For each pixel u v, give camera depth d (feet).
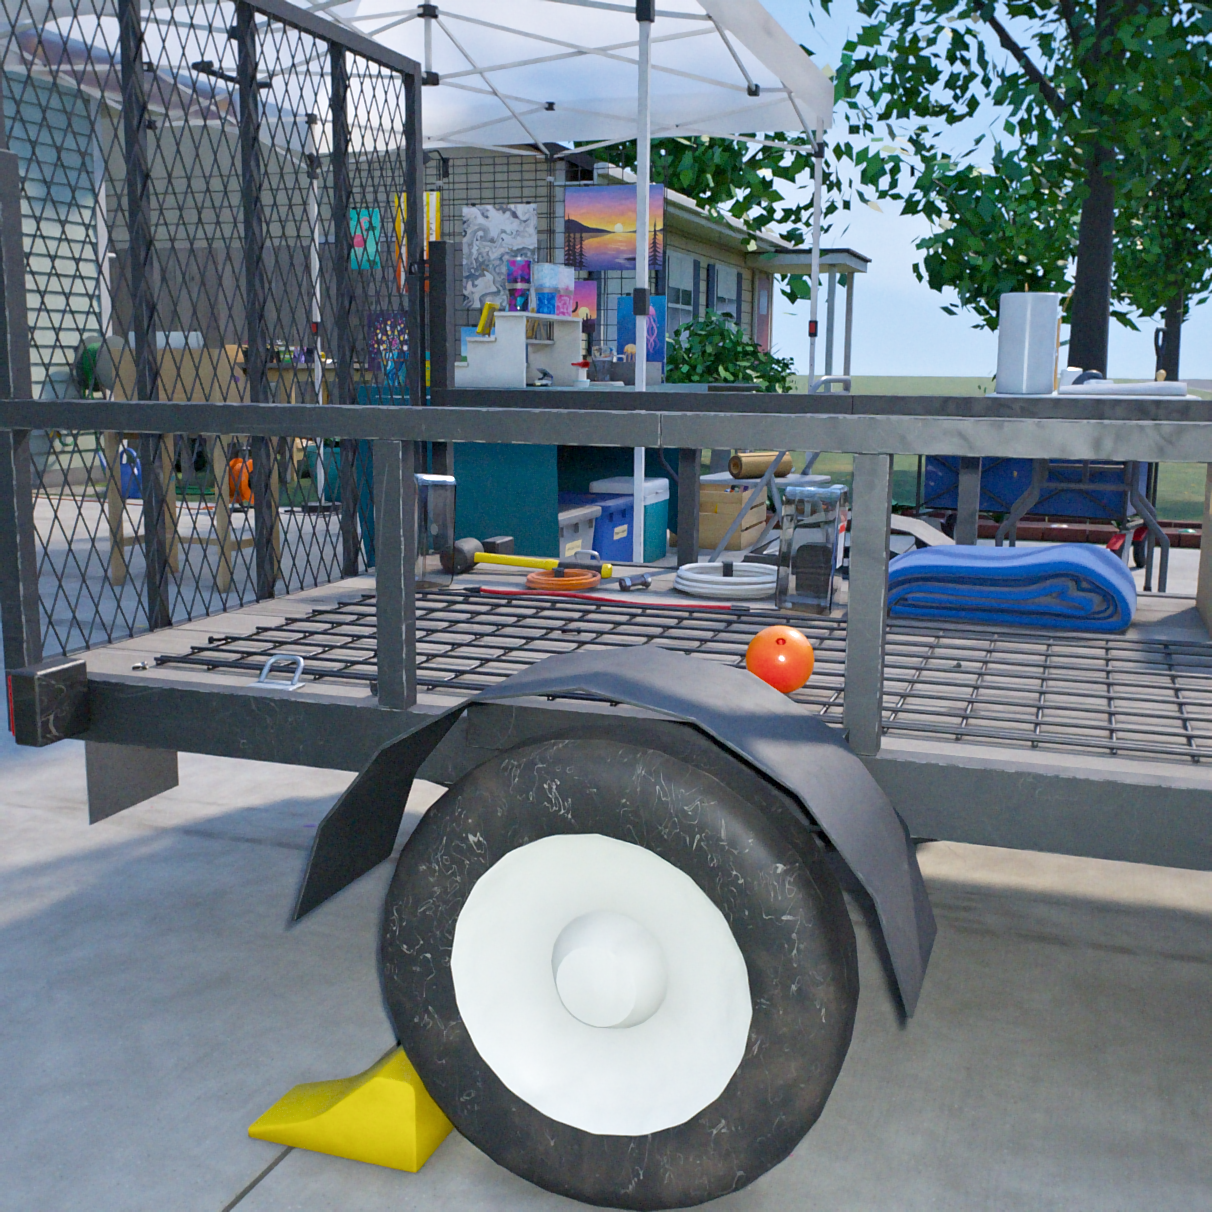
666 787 4.056
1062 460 18.335
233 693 5.239
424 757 4.843
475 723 4.800
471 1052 4.441
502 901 4.407
